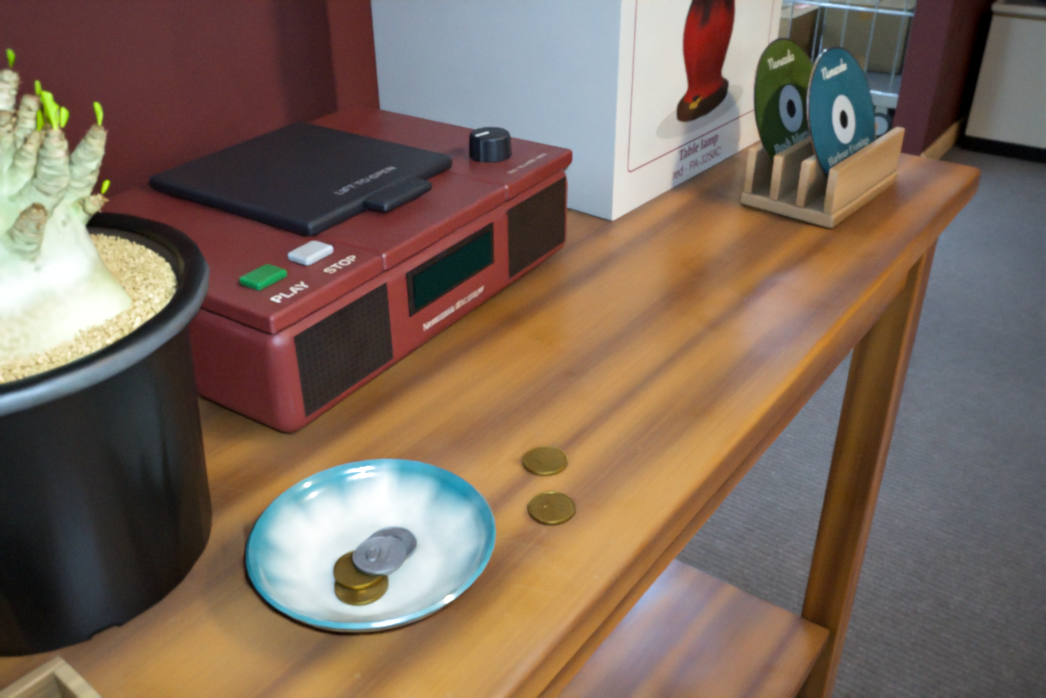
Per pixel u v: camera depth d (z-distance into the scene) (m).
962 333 2.149
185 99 0.808
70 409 0.360
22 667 0.405
